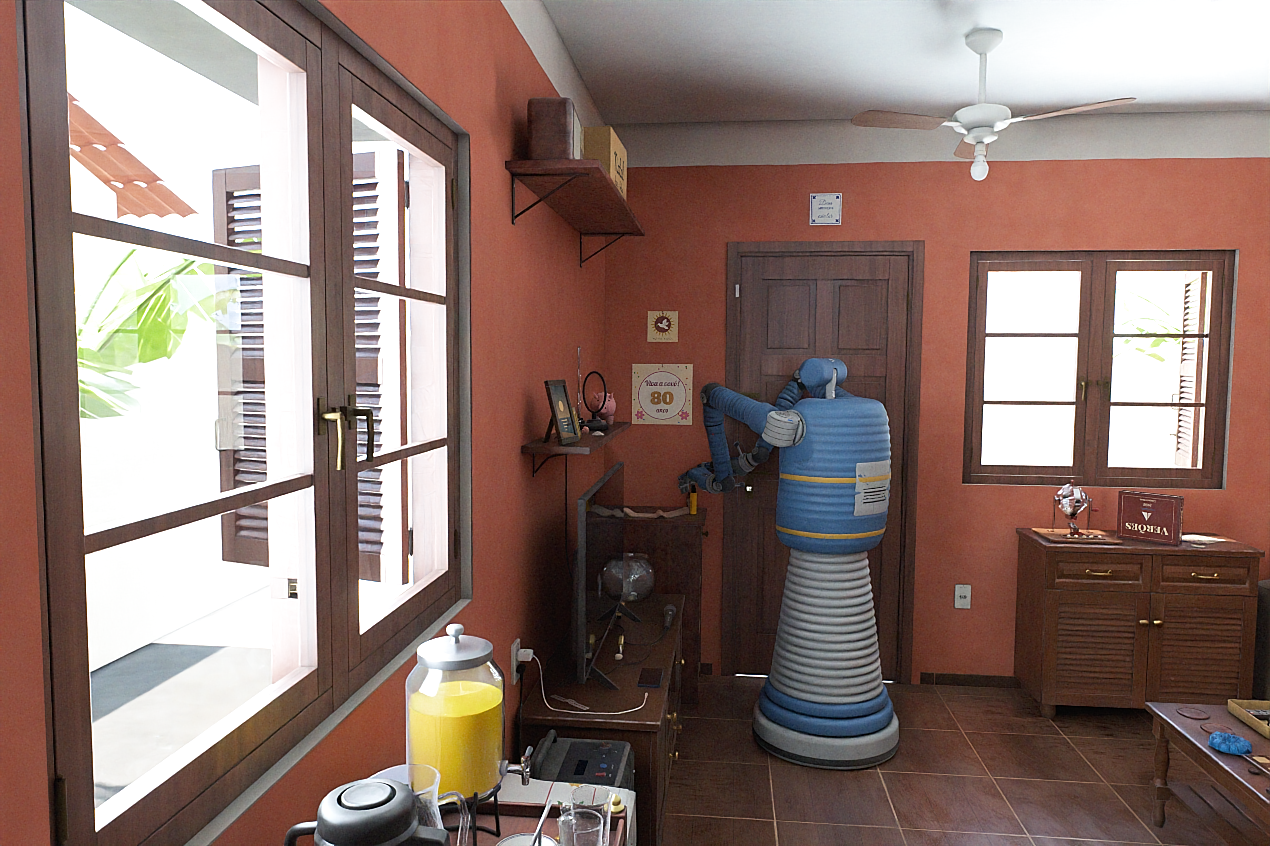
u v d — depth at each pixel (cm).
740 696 417.1
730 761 349.5
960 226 417.3
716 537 440.1
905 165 418.0
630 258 434.9
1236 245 404.9
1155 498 387.1
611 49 327.9
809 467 342.0
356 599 154.8
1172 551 377.3
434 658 142.5
